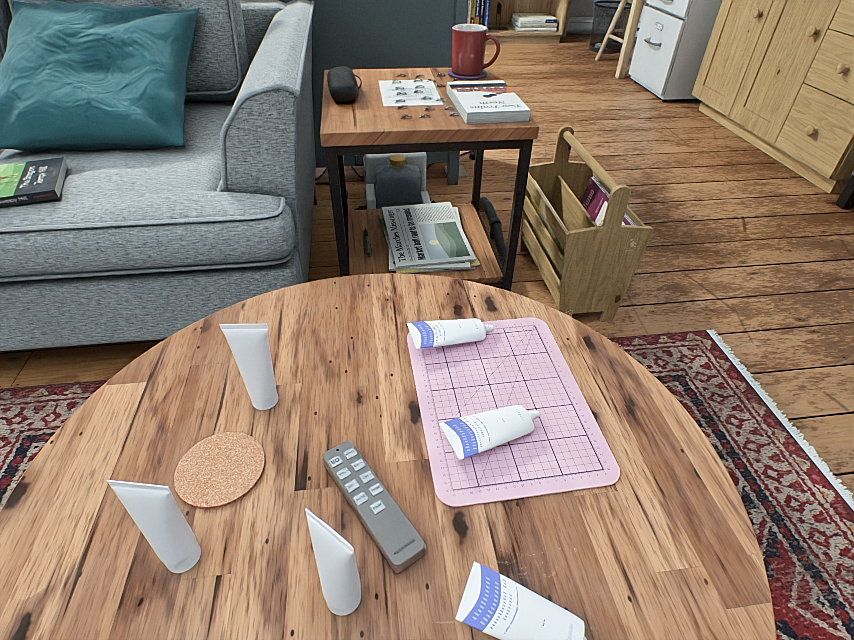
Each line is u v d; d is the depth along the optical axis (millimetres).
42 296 1026
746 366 1286
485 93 1076
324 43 1649
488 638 469
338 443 628
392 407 673
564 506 570
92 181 1030
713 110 2645
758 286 1545
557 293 1348
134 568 511
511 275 1233
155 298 1066
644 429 653
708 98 2589
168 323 1111
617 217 1190
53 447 616
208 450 612
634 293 1507
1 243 927
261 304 830
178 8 1274
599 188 1440
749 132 2413
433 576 510
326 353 747
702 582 511
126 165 1083
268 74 971
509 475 596
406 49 1694
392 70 1271
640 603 495
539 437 638
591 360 746
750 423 1141
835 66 1896
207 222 968
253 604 488
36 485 578
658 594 501
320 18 1603
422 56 1714
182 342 759
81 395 1166
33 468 594
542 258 1443
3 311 1036
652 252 1679
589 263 1267
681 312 1445
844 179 1991
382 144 979
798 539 939
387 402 679
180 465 596
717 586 508
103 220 948
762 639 473
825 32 1926
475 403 677
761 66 2249
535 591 501
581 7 3984
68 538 533
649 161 2232
